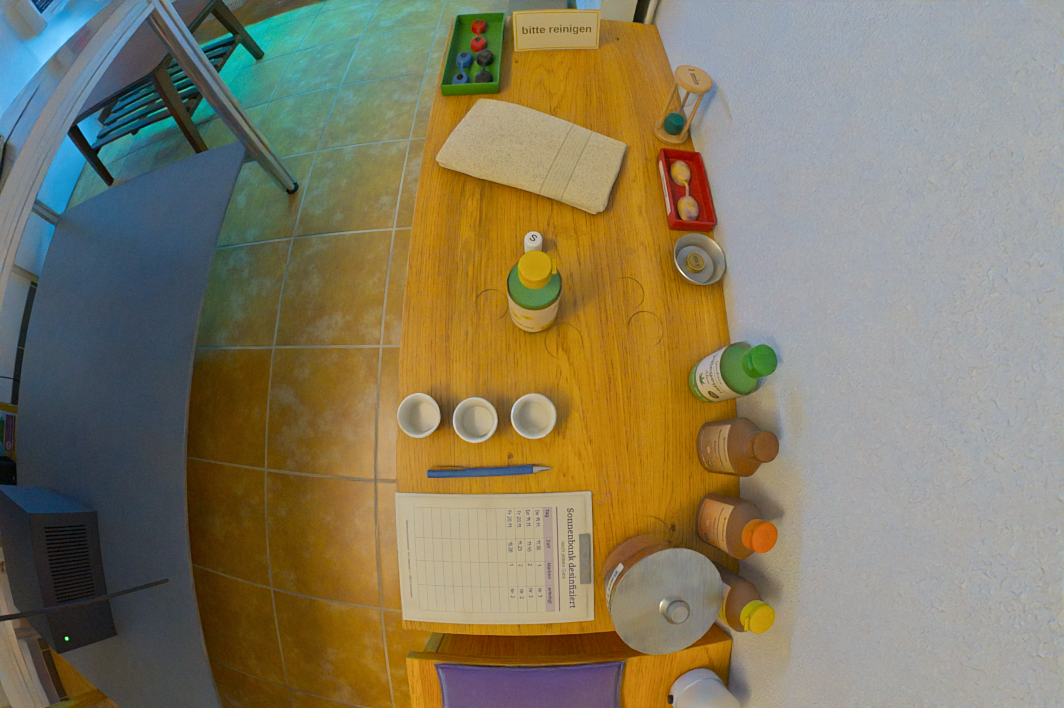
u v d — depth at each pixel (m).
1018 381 0.110
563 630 0.393
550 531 0.417
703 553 0.417
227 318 0.917
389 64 1.142
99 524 0.543
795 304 0.339
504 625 0.392
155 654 0.481
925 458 0.178
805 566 0.291
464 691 0.353
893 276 0.212
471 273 0.484
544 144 0.506
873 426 0.233
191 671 0.488
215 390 0.871
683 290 0.489
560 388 0.456
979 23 0.078
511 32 0.598
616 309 0.480
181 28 0.402
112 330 0.660
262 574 0.770
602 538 0.420
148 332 0.665
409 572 0.399
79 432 0.591
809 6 0.227
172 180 0.763
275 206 0.999
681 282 0.492
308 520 0.814
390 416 0.881
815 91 0.260
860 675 0.180
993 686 0.063
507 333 0.469
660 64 0.591
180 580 0.545
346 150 1.047
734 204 0.447
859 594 0.214
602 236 0.502
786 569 0.320
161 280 0.695
